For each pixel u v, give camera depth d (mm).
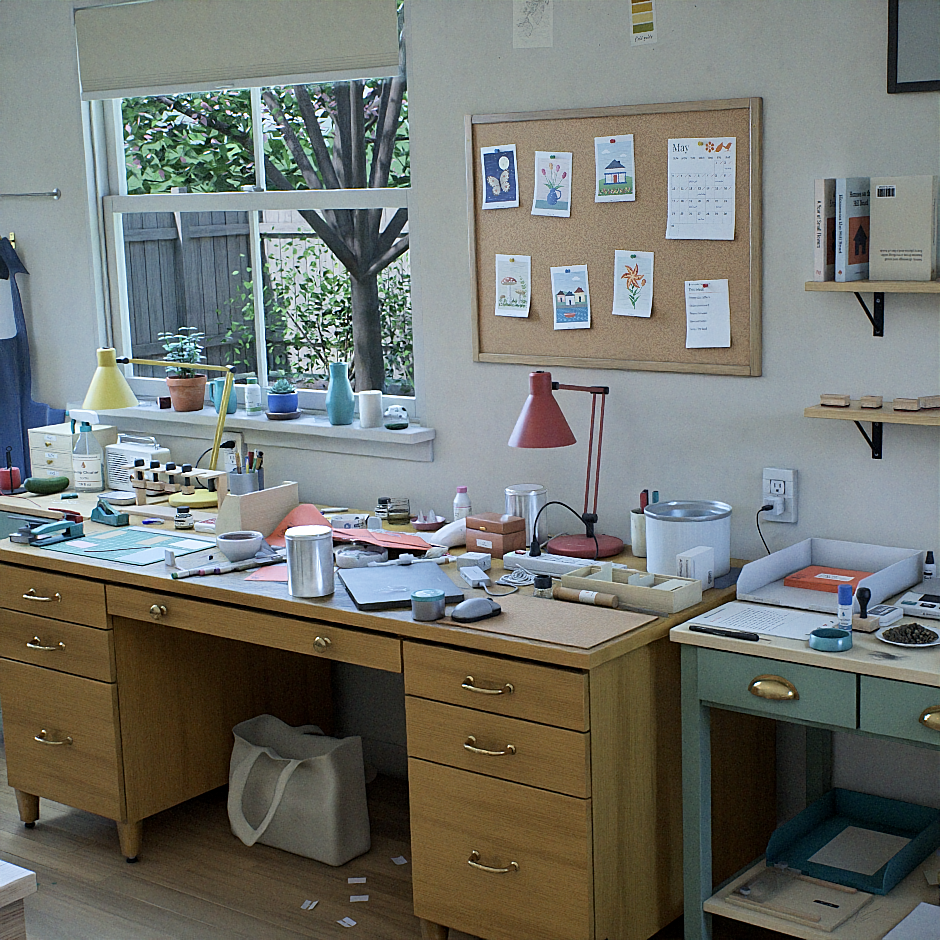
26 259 5154
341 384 4327
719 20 3567
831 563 3564
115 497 4657
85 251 4975
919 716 2871
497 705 3173
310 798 3969
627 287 3804
